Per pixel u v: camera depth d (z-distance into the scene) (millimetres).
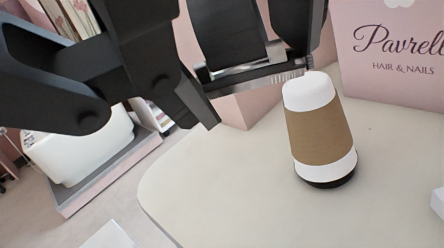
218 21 91
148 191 374
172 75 68
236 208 295
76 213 1713
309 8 82
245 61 100
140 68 60
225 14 90
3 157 2523
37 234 1678
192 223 300
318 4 83
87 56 63
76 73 60
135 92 72
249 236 260
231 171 347
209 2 90
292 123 248
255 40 94
